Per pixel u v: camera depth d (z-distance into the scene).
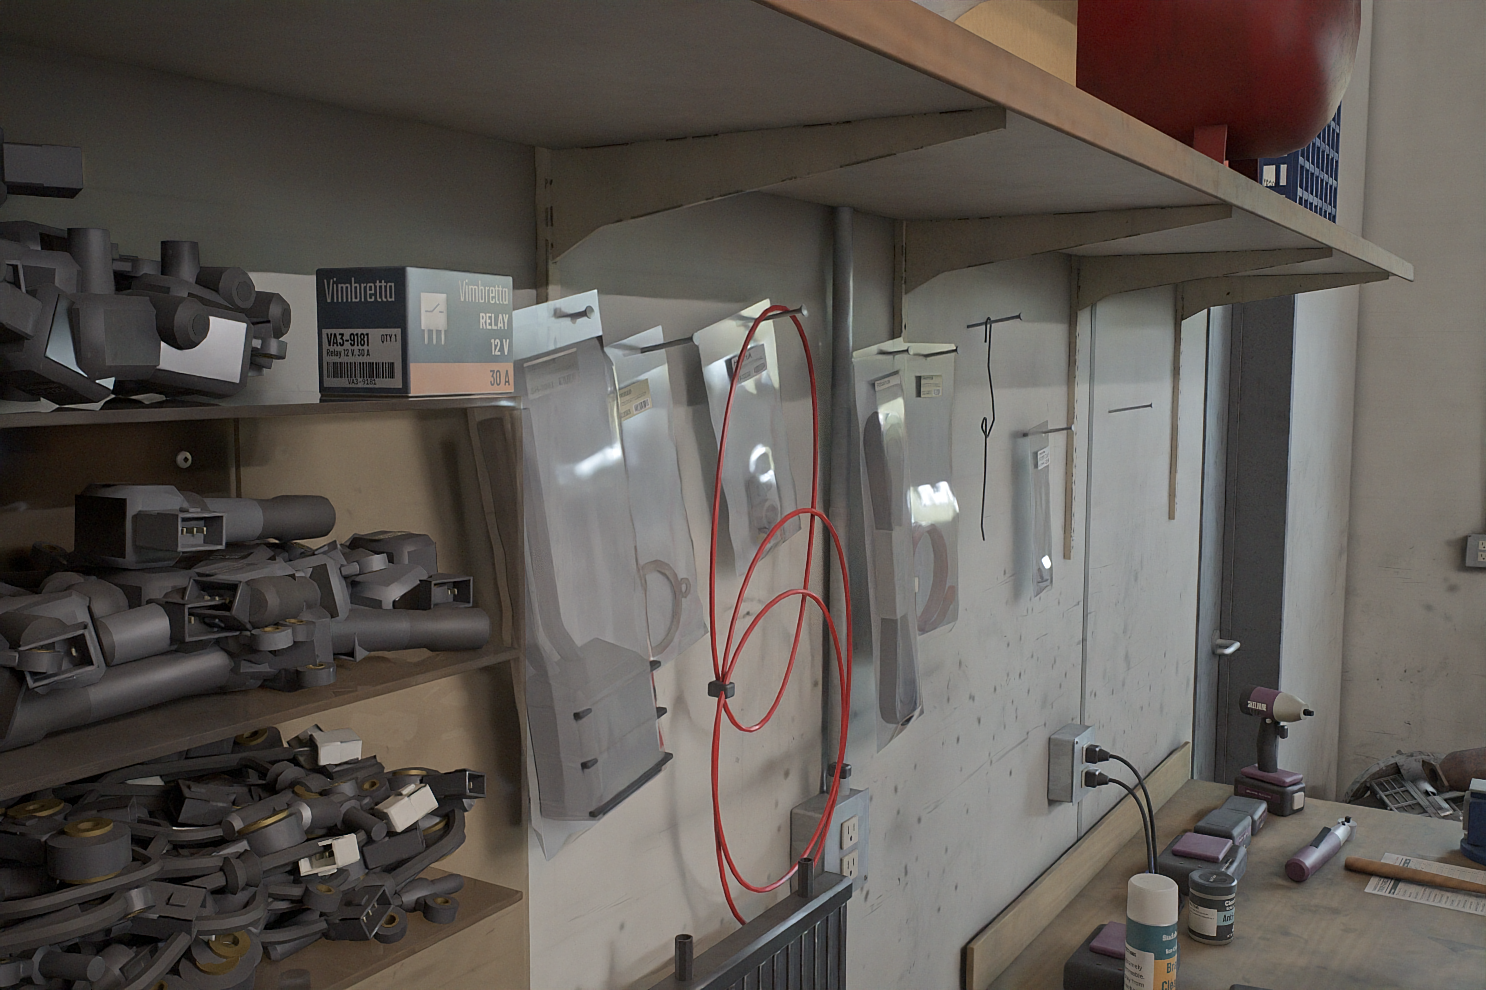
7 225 0.531
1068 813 2.280
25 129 0.713
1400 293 4.687
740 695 1.359
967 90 0.749
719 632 1.319
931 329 1.702
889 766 1.667
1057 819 2.233
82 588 0.576
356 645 0.652
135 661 0.570
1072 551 2.185
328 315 0.696
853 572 1.556
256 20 0.646
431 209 0.964
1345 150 4.331
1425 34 4.582
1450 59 4.550
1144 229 1.450
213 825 0.677
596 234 1.124
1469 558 4.605
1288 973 1.986
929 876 1.792
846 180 1.224
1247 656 3.853
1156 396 2.602
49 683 0.535
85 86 0.740
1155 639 2.693
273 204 0.849
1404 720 4.793
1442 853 2.469
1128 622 2.524
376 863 0.663
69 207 0.736
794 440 1.423
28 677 0.507
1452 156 4.570
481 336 0.729
